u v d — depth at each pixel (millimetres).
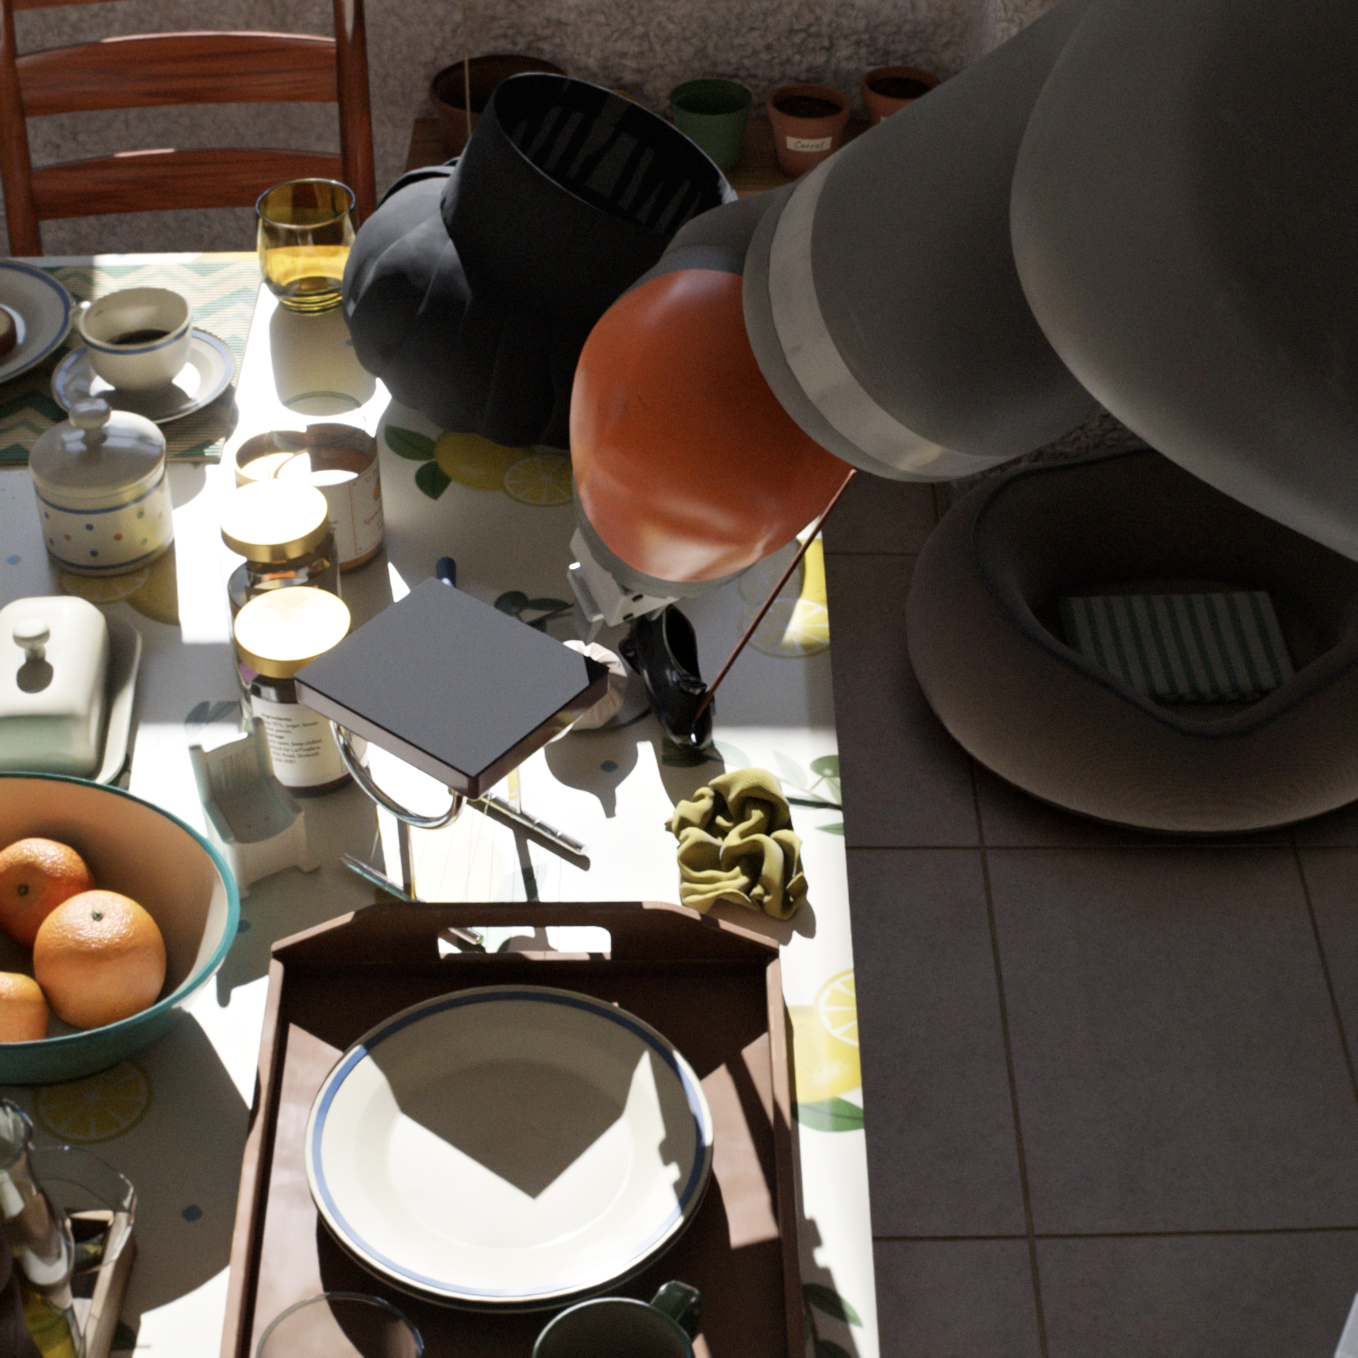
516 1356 1134
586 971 1321
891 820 2546
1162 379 699
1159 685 2590
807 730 1491
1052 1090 2263
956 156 838
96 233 2900
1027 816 2551
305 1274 1169
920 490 2997
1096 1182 2178
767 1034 1293
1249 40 675
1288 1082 2267
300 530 1465
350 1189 1180
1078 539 2693
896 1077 2277
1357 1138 2212
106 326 1757
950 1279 2097
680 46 2744
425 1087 1242
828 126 2627
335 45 2255
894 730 2655
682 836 1395
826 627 1568
